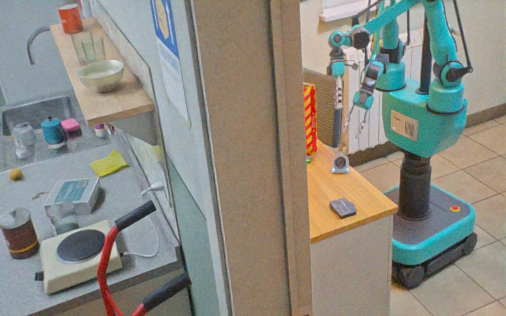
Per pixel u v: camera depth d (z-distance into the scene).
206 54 0.997
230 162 1.107
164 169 1.688
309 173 2.476
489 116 4.319
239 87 1.049
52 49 3.048
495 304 2.756
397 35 2.661
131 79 1.740
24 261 1.871
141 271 1.764
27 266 1.847
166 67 1.302
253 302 1.283
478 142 4.073
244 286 1.253
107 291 1.617
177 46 1.148
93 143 2.561
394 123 2.798
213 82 1.024
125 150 2.464
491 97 4.256
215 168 1.099
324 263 2.167
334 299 2.271
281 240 1.243
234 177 1.125
